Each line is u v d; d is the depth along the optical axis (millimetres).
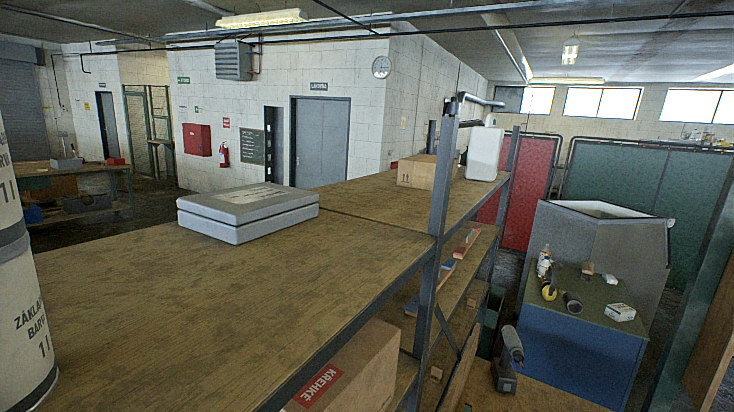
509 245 4303
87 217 5113
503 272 4222
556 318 1713
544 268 2046
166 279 453
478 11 3364
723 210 1079
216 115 6256
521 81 9659
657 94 8229
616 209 2666
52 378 271
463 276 1226
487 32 4860
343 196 986
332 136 5143
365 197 993
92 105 8644
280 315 391
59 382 278
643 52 5394
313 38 4650
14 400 236
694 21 3779
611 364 1627
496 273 4179
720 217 1086
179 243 572
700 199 3283
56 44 8783
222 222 587
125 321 361
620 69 6877
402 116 5071
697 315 1166
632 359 1577
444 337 1431
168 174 8055
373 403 579
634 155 3474
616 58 5887
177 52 6468
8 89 8158
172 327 357
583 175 3736
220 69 5419
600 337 1628
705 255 1124
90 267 470
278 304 413
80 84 8748
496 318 2244
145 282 442
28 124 8566
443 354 1326
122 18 5533
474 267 1310
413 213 859
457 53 6468
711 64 5895
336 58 4712
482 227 1830
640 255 2397
